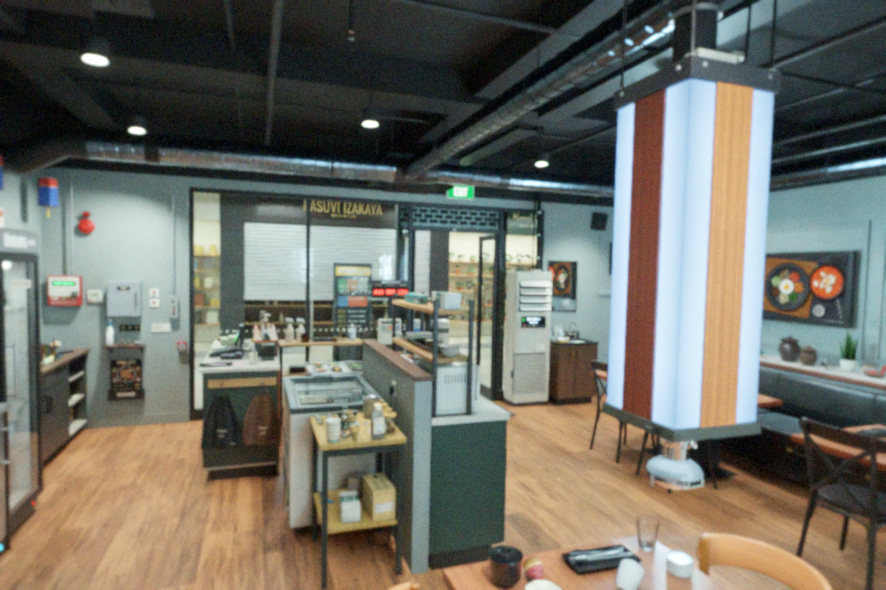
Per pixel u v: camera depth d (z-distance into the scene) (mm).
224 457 4313
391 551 3288
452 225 7022
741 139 1191
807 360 5212
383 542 3394
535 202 7049
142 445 5112
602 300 7604
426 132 5289
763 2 2421
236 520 3646
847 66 3878
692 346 1191
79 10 1966
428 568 3110
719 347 1206
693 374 1196
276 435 4384
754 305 1244
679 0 1264
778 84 1215
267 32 3521
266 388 4389
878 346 4892
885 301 4851
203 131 5781
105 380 5613
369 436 3000
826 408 4633
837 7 3038
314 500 3369
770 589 2973
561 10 2939
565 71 2467
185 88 4674
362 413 3474
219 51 3530
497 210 7021
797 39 3457
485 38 3541
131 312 5556
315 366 4695
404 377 3196
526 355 6855
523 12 3176
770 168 5192
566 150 6725
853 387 4501
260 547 3302
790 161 5732
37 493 3673
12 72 3969
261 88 3886
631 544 1981
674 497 4178
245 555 3207
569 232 7359
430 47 3703
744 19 2585
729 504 4071
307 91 3930
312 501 3370
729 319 1211
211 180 5835
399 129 5889
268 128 4785
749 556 1940
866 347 5013
